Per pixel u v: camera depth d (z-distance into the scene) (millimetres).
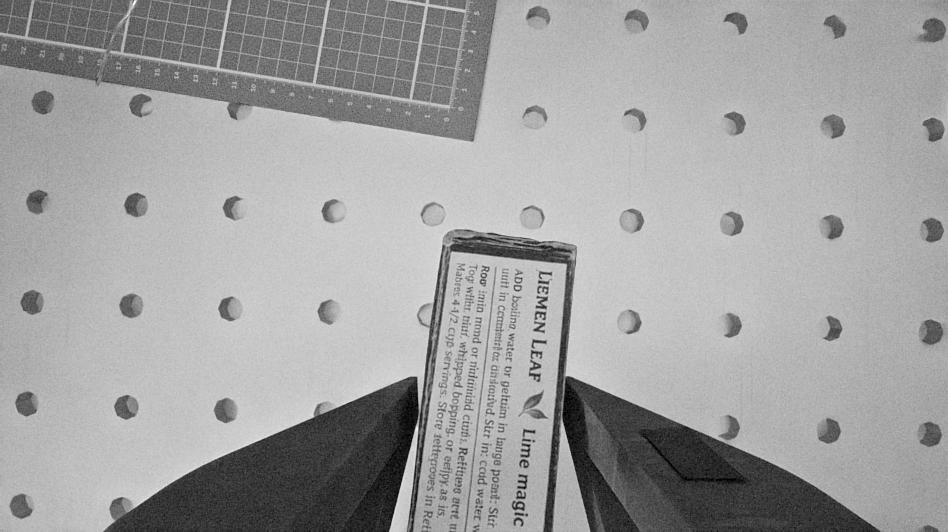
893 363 333
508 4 340
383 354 335
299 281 336
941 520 330
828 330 346
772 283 335
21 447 334
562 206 336
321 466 91
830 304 334
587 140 337
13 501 336
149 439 334
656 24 339
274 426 334
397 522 332
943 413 332
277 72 337
